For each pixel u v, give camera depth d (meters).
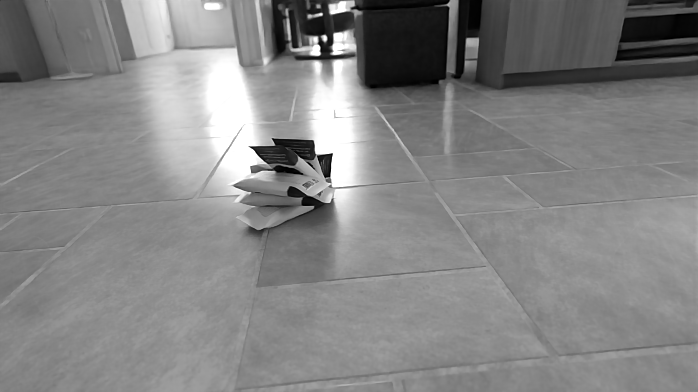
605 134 1.107
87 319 0.499
